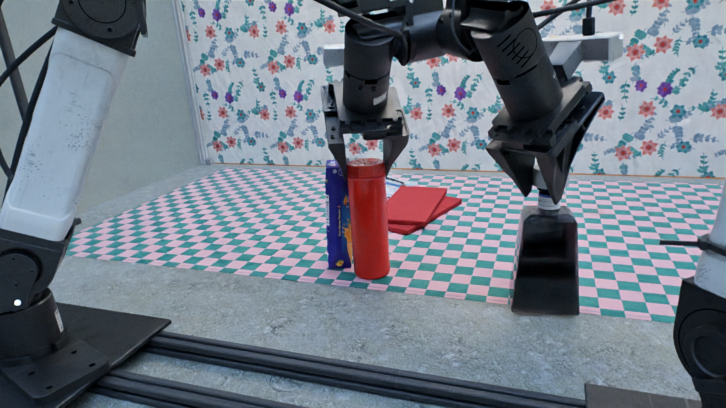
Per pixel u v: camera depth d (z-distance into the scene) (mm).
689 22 999
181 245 884
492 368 517
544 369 511
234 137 1432
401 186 1077
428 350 552
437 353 546
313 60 1278
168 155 1884
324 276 737
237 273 763
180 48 1367
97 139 491
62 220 484
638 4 1016
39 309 508
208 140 1464
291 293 694
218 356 542
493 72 486
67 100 460
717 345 295
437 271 732
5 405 465
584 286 666
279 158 1408
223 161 1473
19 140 511
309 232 909
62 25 434
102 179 2022
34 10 1840
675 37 1015
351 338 582
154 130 1864
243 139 1425
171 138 1854
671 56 1028
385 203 691
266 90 1349
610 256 747
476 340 565
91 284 757
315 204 1062
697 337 304
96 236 951
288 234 905
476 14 486
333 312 640
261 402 457
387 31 491
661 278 675
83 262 838
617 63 1063
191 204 1111
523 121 514
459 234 860
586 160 1149
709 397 303
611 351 533
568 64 523
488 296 655
